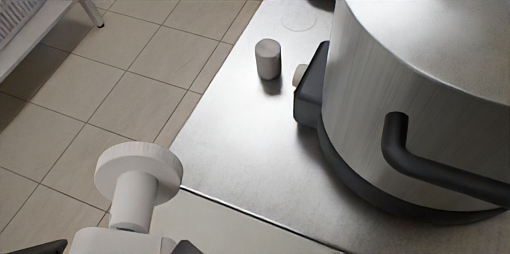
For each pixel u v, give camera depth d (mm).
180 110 1606
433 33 228
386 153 248
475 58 218
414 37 230
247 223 453
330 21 593
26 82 1746
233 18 1832
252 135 508
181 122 1577
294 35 585
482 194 230
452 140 264
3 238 1402
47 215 1430
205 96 545
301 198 462
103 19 1899
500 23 222
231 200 468
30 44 1558
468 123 241
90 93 1686
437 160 294
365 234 436
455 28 226
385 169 352
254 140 505
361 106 310
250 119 521
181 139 514
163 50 1771
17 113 1666
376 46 249
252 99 536
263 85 546
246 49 580
